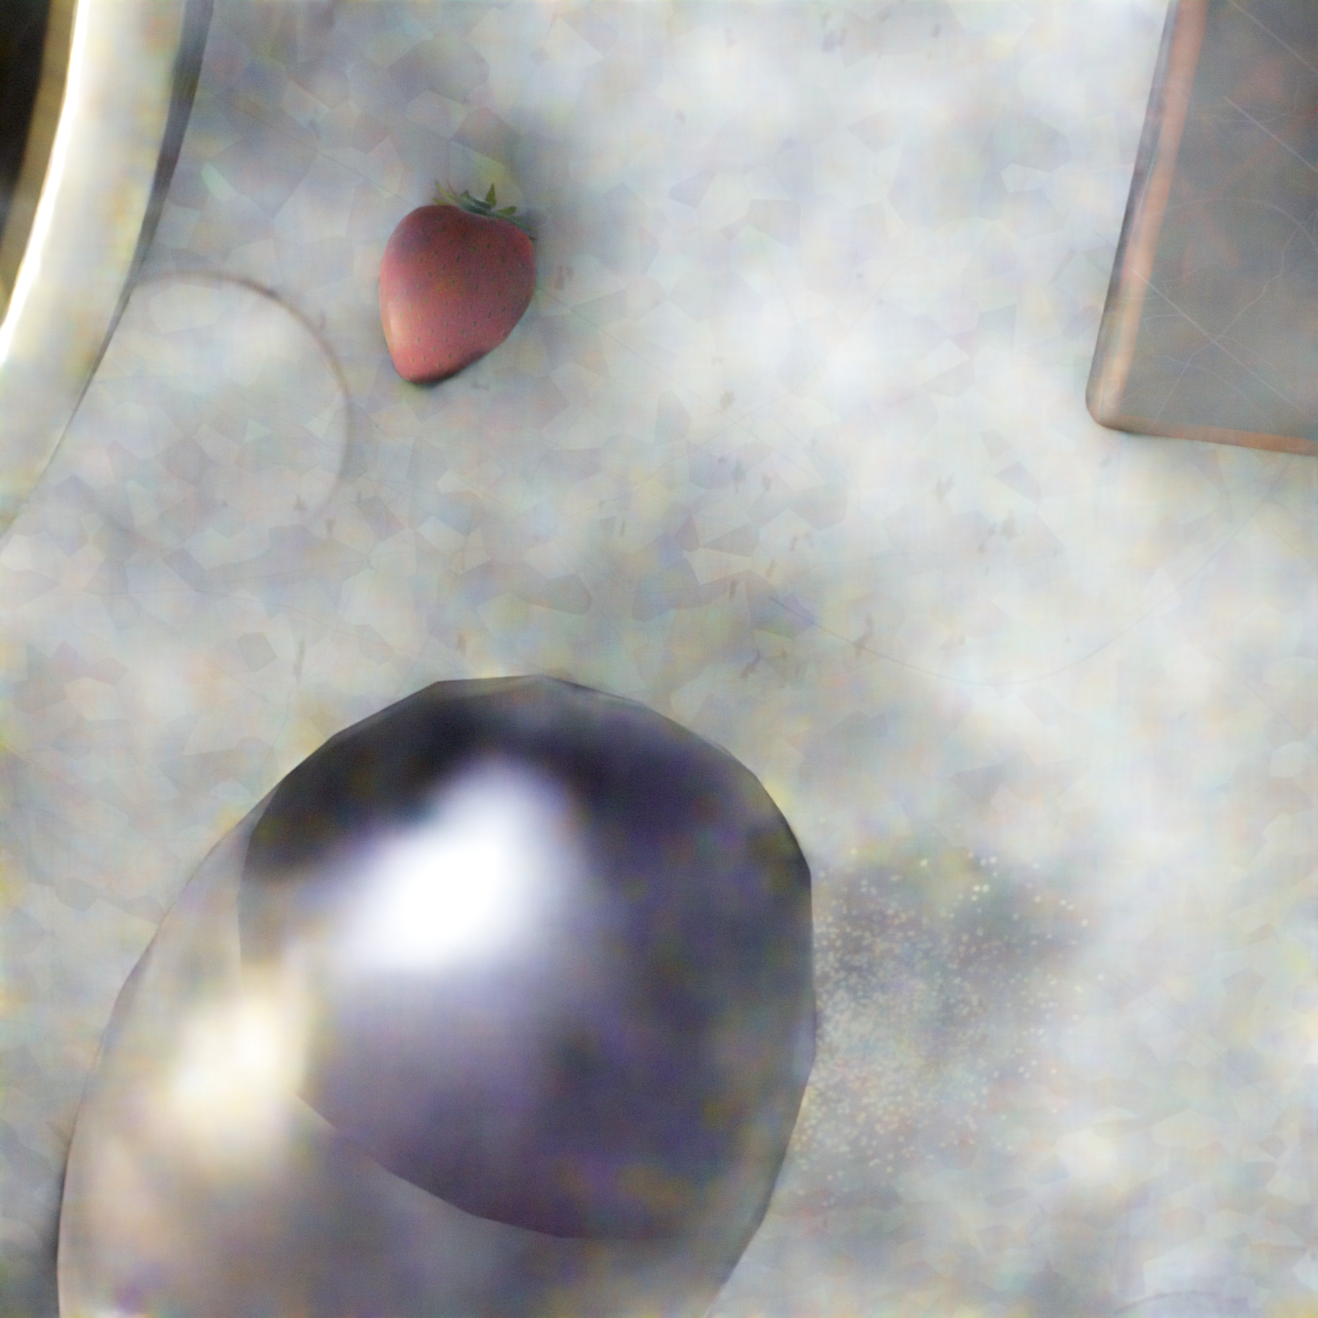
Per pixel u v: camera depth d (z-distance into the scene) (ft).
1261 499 1.072
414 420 1.045
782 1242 1.321
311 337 1.023
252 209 0.991
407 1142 0.757
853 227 1.000
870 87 0.967
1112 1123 1.277
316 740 1.134
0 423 0.594
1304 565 1.091
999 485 1.066
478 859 0.759
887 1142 1.280
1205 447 1.057
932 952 1.209
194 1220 0.821
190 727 1.129
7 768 1.141
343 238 0.998
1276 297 0.978
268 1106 0.778
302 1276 0.794
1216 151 0.943
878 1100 1.264
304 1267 0.792
